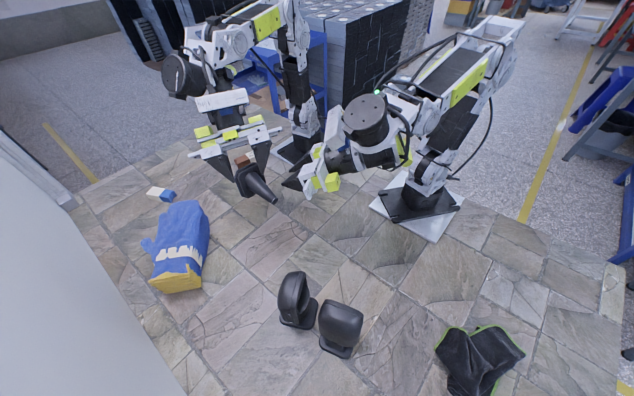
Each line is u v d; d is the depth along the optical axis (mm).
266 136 507
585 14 4489
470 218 728
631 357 1080
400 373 489
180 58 414
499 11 4142
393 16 1893
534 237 678
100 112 2774
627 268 1371
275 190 834
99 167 2132
